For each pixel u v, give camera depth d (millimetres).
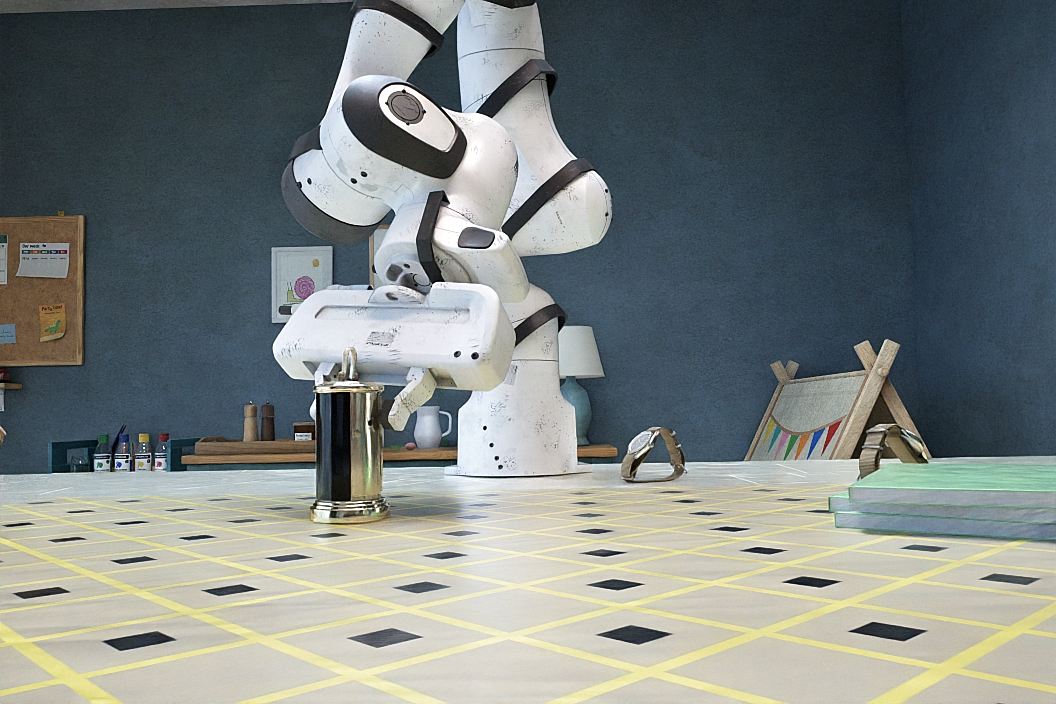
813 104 3417
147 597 368
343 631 303
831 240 3382
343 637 295
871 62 3420
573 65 3453
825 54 3427
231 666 263
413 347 656
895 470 633
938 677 239
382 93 709
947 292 3084
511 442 1037
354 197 751
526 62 1050
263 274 3436
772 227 3392
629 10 3460
